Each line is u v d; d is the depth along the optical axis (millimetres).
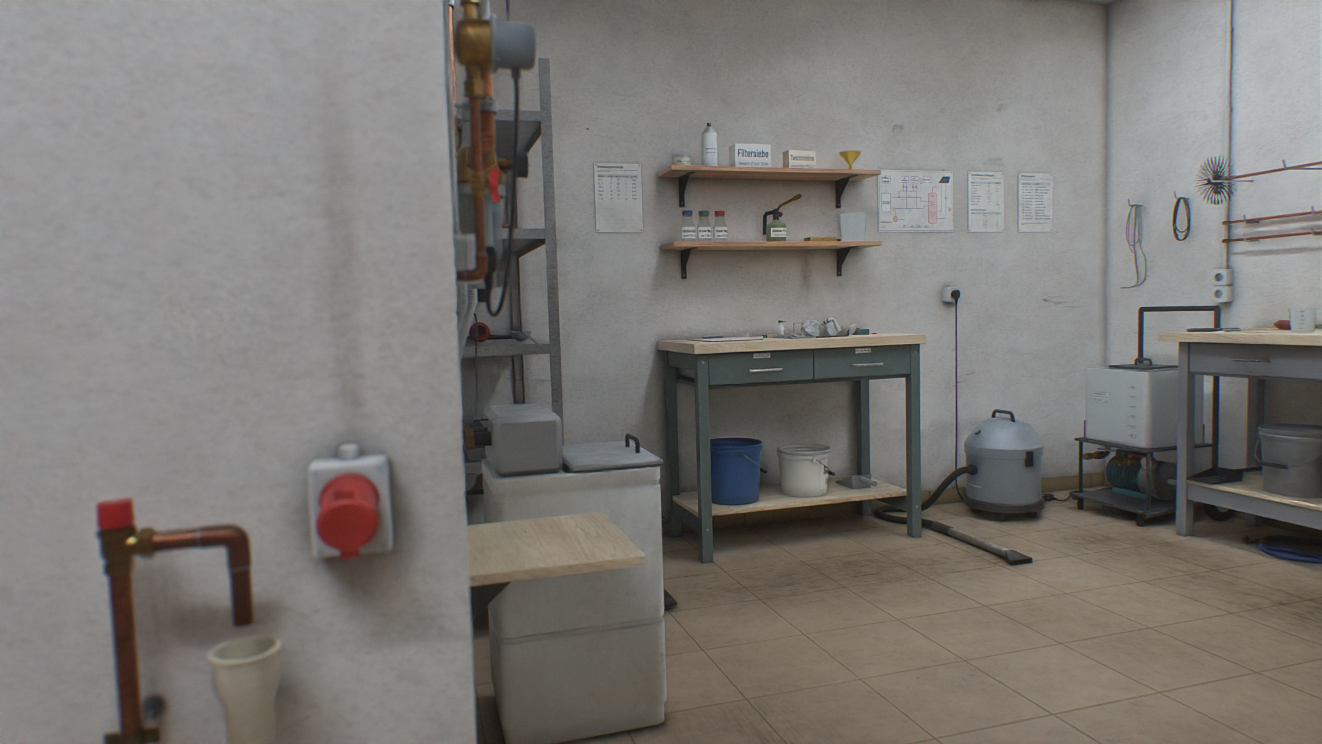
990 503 3786
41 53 933
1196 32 3828
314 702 1059
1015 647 2413
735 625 2645
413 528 1081
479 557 1549
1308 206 3392
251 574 1028
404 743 1094
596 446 2190
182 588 1006
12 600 956
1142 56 4110
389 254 1053
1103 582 2942
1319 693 2082
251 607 951
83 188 952
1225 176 3616
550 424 1913
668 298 3695
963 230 4120
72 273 954
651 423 3705
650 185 3641
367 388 1055
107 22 950
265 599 1034
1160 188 4048
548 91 2560
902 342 3483
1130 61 4178
